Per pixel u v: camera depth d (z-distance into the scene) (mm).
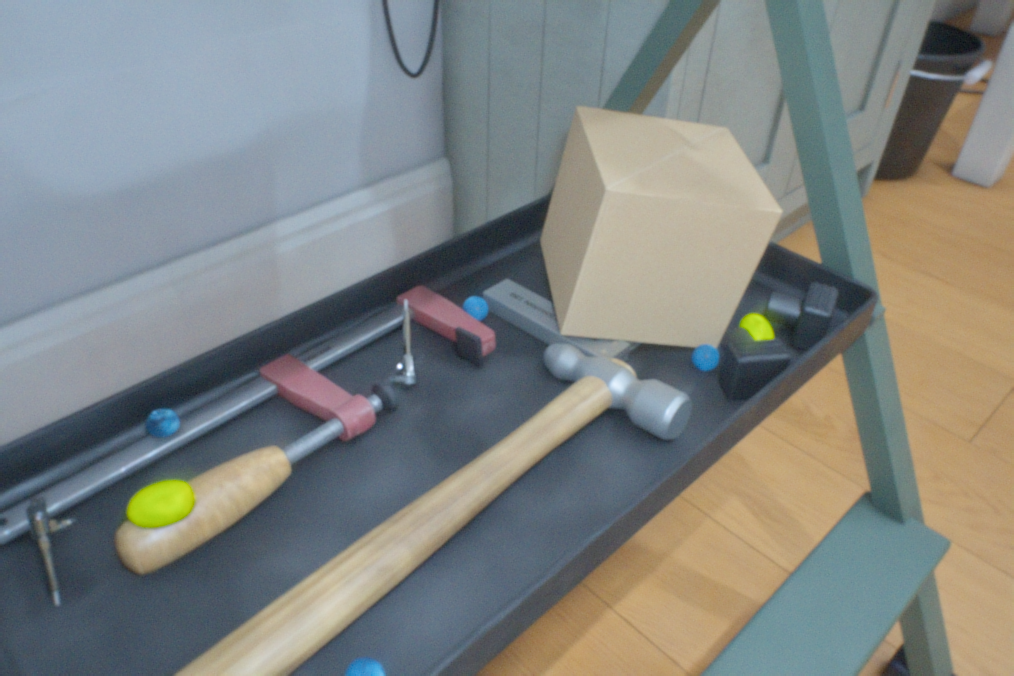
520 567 362
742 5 767
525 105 899
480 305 500
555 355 457
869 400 535
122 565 359
